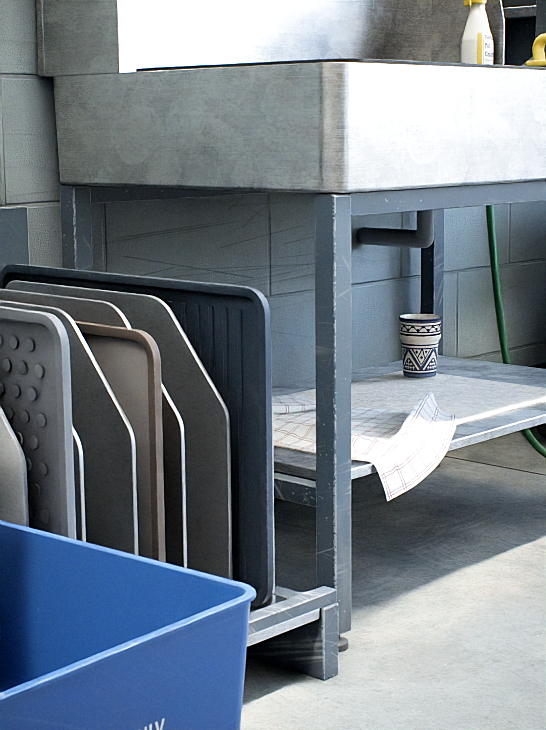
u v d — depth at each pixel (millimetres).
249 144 1908
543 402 2418
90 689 968
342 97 1806
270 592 1814
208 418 1807
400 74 1882
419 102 1919
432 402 2282
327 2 2643
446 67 1953
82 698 963
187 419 1835
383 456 2023
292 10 2576
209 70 1938
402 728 1694
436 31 2874
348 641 1982
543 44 2526
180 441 1729
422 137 1935
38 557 1265
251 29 2505
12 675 1302
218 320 1818
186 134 1989
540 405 2392
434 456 2084
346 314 1873
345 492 1913
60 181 2262
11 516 1582
